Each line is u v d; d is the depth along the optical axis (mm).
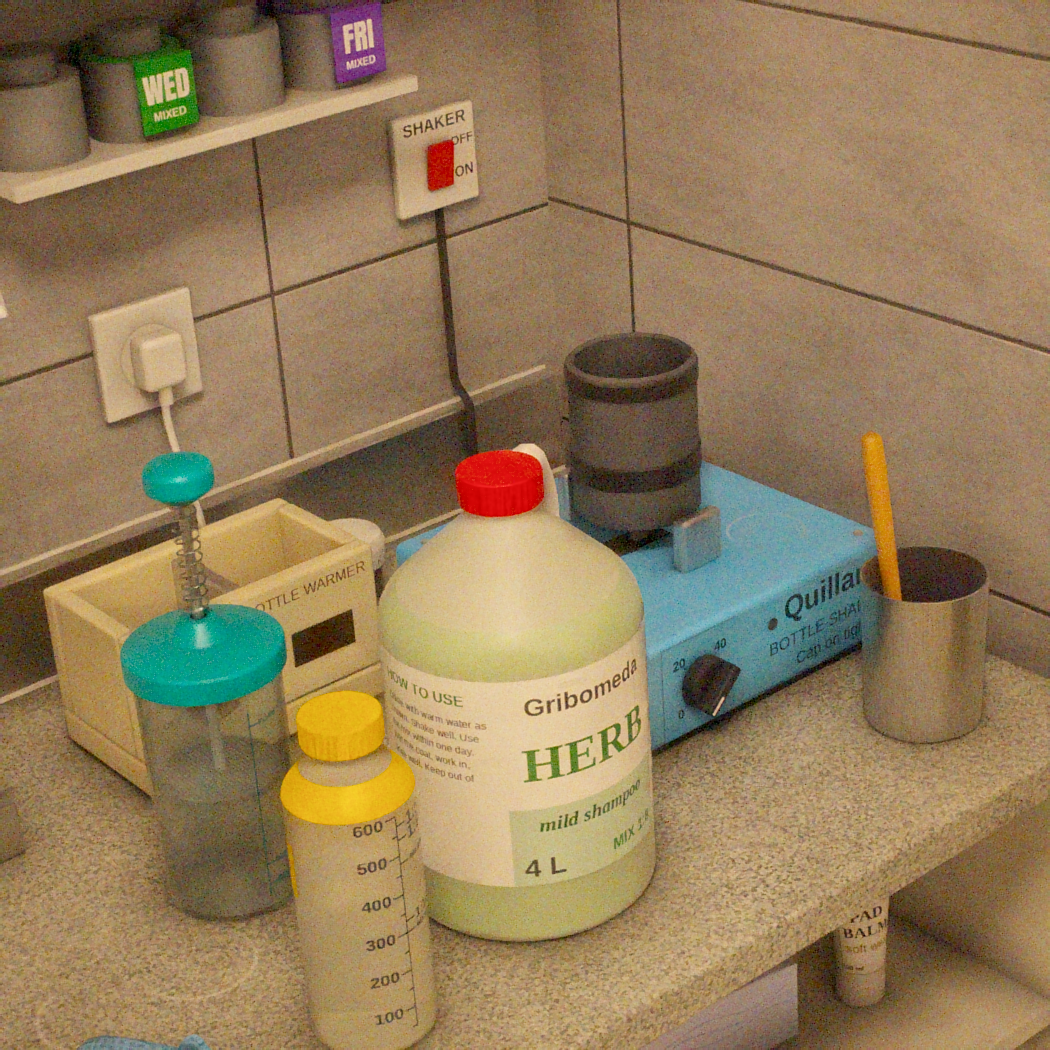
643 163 1832
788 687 1656
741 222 1766
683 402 1615
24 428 1681
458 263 1900
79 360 1694
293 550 1690
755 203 1747
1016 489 1637
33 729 1673
